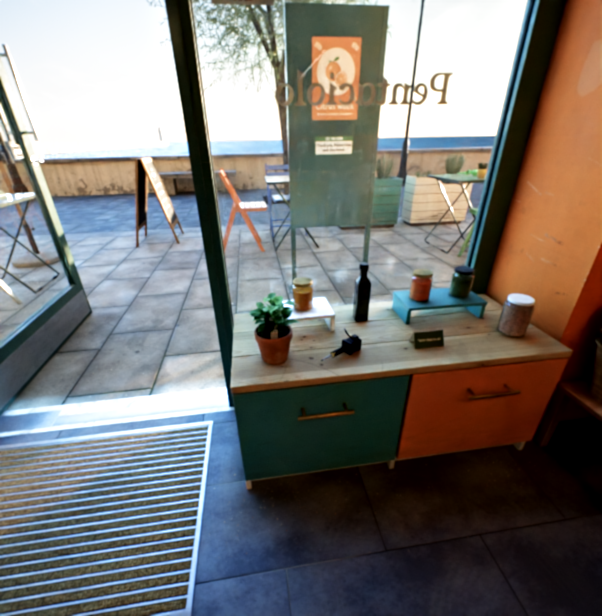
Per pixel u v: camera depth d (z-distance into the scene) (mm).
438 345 1076
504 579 915
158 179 3986
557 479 1178
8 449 1332
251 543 1009
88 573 942
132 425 1439
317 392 972
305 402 983
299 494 1145
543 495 1127
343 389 981
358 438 1093
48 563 966
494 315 1257
